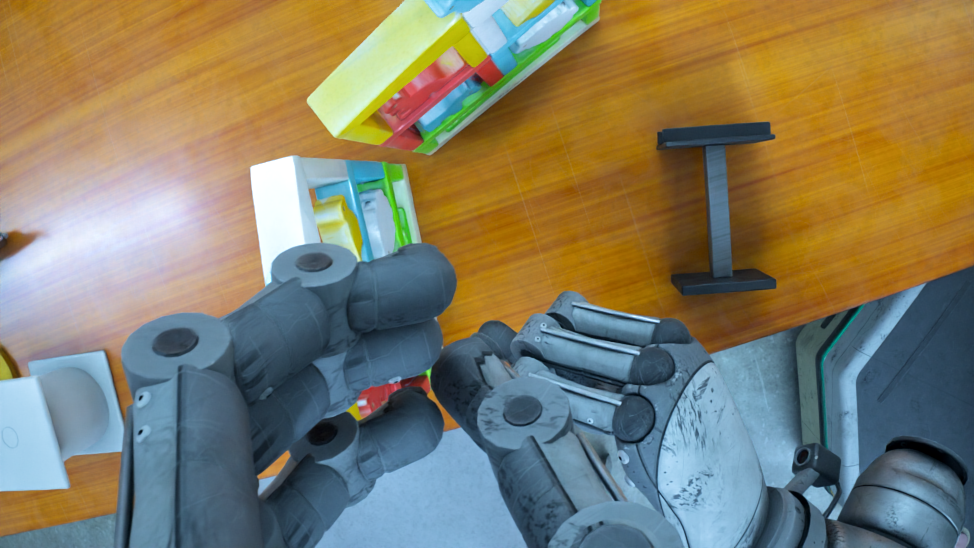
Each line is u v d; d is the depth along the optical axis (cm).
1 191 51.0
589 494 12.0
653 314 45.7
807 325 113.6
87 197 50.0
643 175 44.7
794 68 42.5
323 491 13.4
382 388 35.0
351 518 87.4
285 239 28.4
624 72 44.0
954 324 90.0
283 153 47.5
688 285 40.4
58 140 49.7
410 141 38.6
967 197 41.9
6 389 43.8
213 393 9.2
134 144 48.9
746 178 43.8
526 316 46.8
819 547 28.8
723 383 29.6
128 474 8.6
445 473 84.6
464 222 46.5
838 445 97.0
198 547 6.9
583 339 29.1
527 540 12.0
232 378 10.2
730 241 41.5
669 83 43.7
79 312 51.3
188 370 9.3
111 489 53.1
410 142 38.8
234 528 7.5
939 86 41.3
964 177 41.8
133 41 47.9
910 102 41.7
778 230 44.0
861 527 32.6
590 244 45.7
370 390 33.5
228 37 47.0
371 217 39.1
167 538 7.0
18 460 44.5
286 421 12.5
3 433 44.4
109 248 50.2
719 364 120.9
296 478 13.3
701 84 43.4
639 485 27.4
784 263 44.2
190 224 49.1
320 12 45.9
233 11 46.7
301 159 29.6
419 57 26.5
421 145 41.2
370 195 39.6
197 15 47.0
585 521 11.1
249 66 47.0
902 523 31.1
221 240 48.9
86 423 48.7
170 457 8.2
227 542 7.2
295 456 13.9
